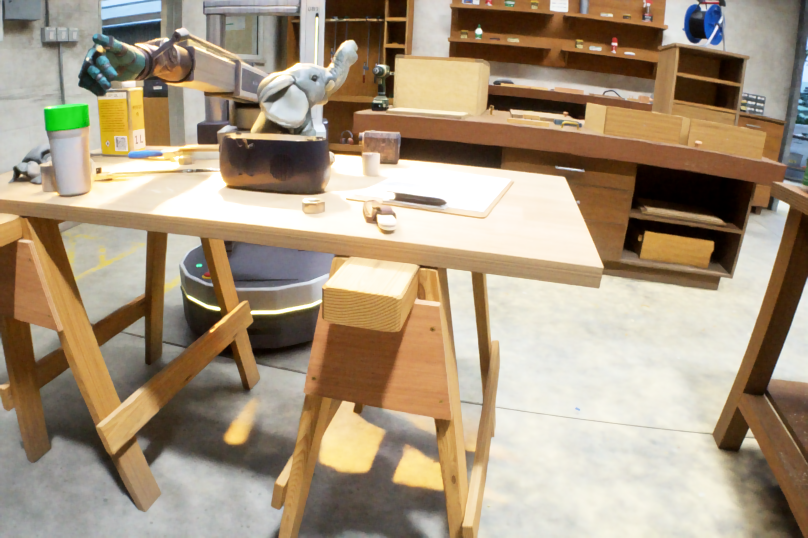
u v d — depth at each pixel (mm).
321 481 1159
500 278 2404
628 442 1302
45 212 766
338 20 4840
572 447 1290
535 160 2339
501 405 1470
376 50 5034
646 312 2100
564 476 1187
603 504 1091
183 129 3918
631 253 2516
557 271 588
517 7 4392
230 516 1033
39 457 1111
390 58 5031
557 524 1040
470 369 1653
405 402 695
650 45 4326
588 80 4635
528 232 687
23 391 1009
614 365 1687
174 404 1394
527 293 2250
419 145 2894
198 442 1253
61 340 870
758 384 1155
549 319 2013
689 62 2673
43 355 1561
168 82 972
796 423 1009
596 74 4592
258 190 852
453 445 717
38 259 809
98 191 835
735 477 1138
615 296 2254
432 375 668
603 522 1038
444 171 1052
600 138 2162
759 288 2421
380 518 1059
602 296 2249
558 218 766
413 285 606
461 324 1950
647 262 2396
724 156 2029
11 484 1013
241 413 1383
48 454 1133
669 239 2368
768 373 1138
